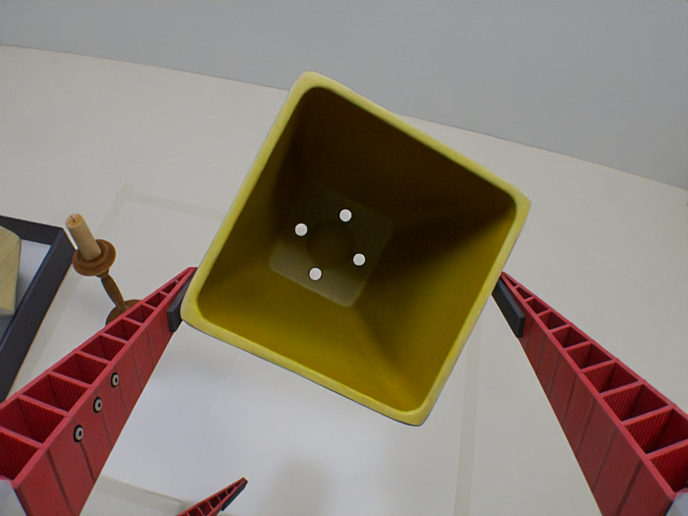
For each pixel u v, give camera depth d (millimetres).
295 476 454
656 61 606
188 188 647
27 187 619
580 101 689
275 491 444
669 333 594
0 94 725
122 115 719
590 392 97
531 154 767
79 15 733
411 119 781
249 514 428
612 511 84
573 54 632
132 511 416
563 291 616
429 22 645
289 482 450
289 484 449
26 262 548
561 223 686
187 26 722
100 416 98
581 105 694
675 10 542
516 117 740
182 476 441
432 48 677
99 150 672
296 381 510
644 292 630
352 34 684
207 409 482
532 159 760
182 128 714
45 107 715
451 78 710
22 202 604
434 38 663
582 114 706
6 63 775
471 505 453
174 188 645
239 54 749
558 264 641
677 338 591
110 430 102
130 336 129
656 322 603
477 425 502
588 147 753
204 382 498
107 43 773
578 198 721
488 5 606
